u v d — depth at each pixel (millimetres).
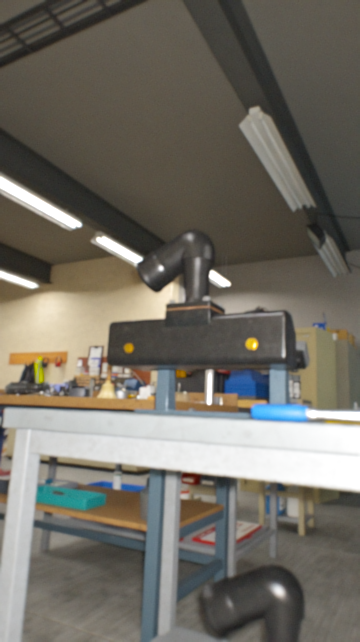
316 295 7031
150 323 1143
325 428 661
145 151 4510
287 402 1143
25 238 7014
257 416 802
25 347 8202
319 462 677
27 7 2936
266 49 3187
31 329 8223
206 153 4497
